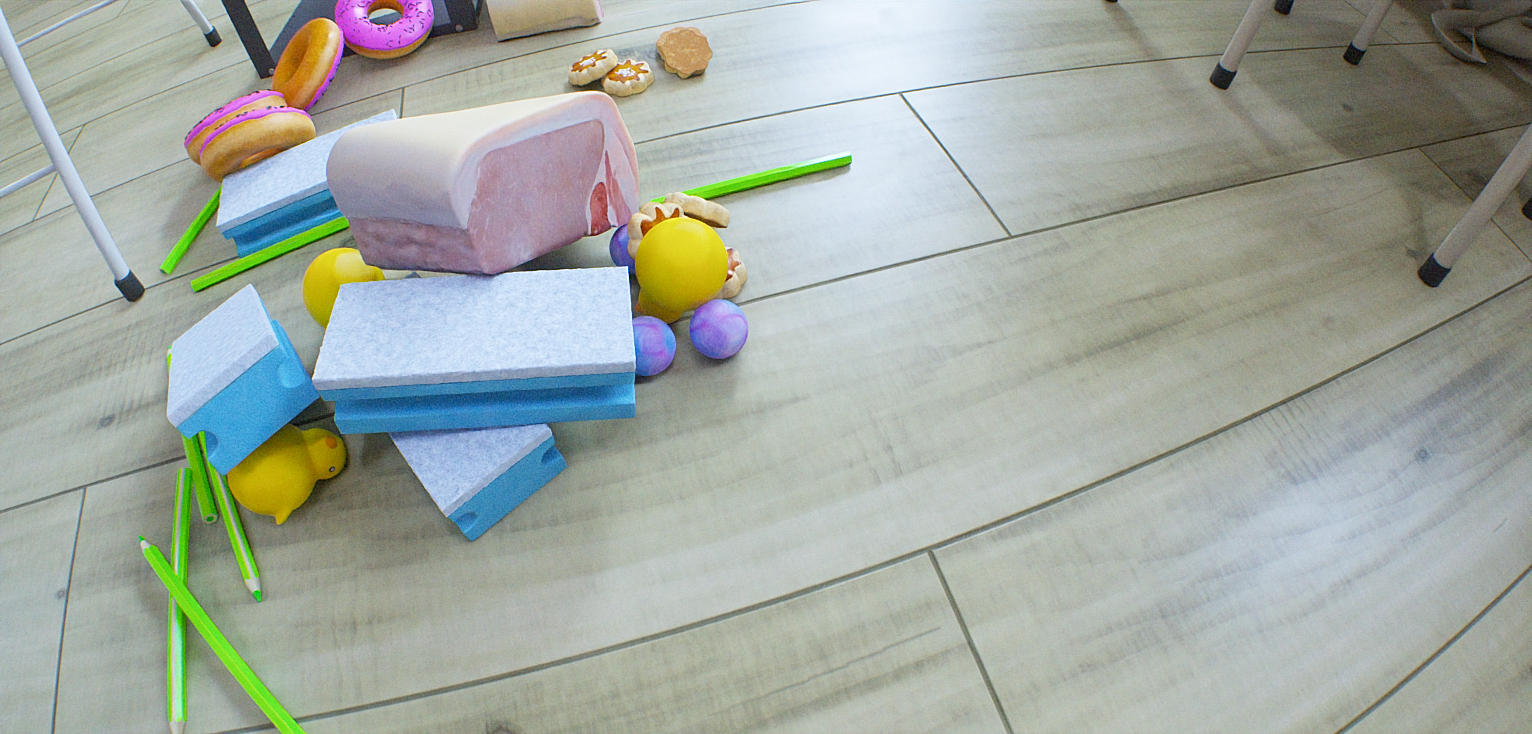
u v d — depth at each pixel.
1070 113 0.593
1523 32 0.700
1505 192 0.389
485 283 0.366
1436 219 0.525
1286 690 0.308
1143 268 0.483
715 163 0.550
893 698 0.323
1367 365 0.428
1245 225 0.511
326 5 0.750
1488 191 0.401
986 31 0.676
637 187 0.470
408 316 0.345
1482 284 0.476
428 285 0.361
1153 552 0.360
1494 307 0.461
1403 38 0.752
